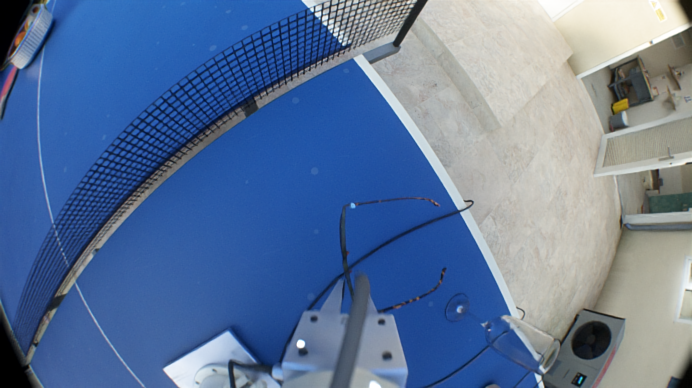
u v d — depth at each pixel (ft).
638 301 3.704
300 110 1.145
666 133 2.857
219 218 1.018
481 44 4.121
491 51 4.175
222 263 1.002
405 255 1.204
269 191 1.083
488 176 4.364
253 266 1.036
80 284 0.728
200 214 0.997
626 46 3.317
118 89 0.892
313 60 1.085
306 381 0.269
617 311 4.368
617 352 3.224
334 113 1.182
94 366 0.647
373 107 1.231
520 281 4.424
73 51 0.734
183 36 1.013
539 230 4.673
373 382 0.272
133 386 0.735
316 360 0.369
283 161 1.108
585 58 5.296
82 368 0.590
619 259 5.821
